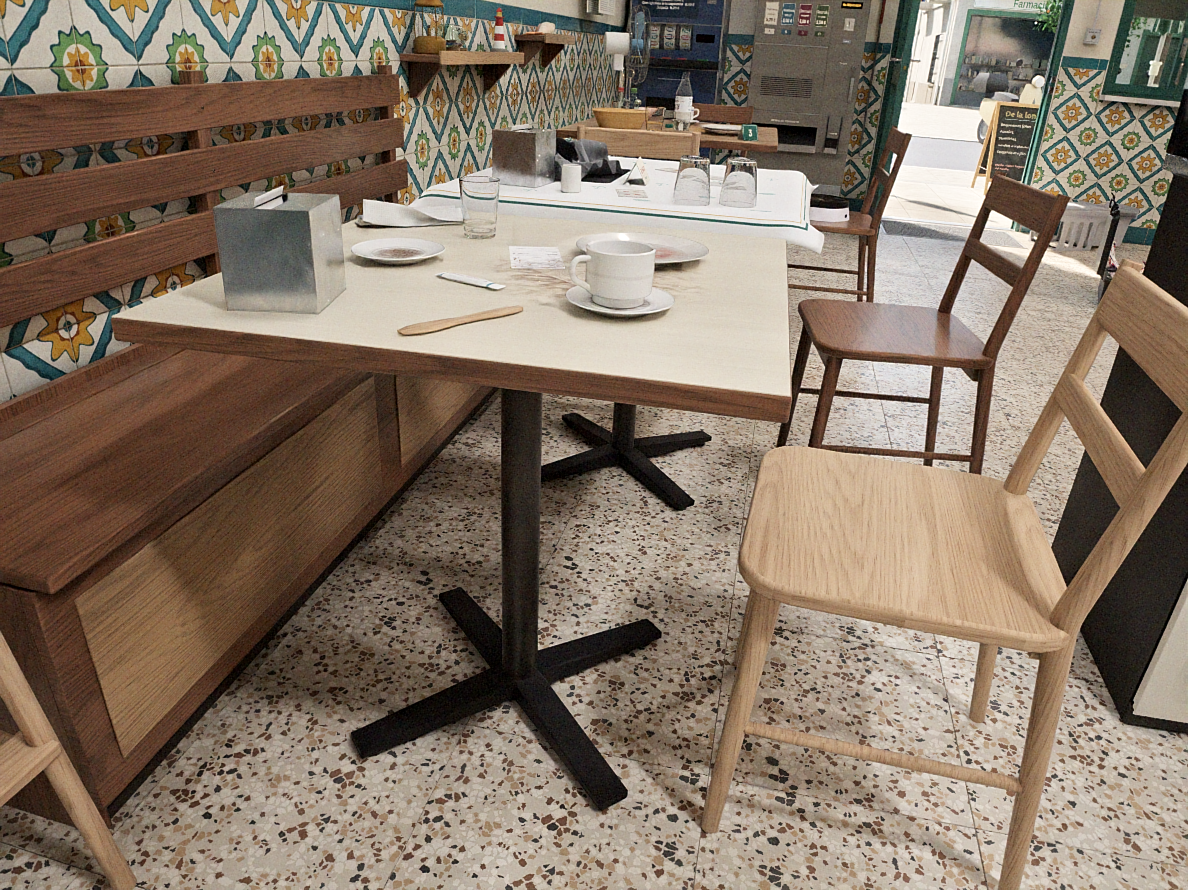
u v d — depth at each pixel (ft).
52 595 3.077
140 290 5.081
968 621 2.960
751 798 3.989
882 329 6.175
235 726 4.245
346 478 5.312
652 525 6.272
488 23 10.100
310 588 5.263
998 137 23.595
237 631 4.323
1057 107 17.436
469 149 10.114
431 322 2.748
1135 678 4.455
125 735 3.558
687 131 10.198
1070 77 17.139
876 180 10.682
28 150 3.957
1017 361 10.212
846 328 6.152
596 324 2.863
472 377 2.532
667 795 3.987
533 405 3.753
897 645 5.095
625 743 4.282
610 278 2.886
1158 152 17.319
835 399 8.761
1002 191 6.051
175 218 5.294
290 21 6.171
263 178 5.851
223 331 2.657
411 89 8.270
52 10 4.134
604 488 6.763
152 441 3.962
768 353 2.669
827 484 3.878
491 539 5.995
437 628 5.057
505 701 4.520
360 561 5.663
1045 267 15.341
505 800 3.917
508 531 4.048
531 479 3.920
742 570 3.260
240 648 4.393
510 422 3.782
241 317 2.769
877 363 9.874
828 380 5.882
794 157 17.715
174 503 3.568
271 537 4.531
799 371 7.039
